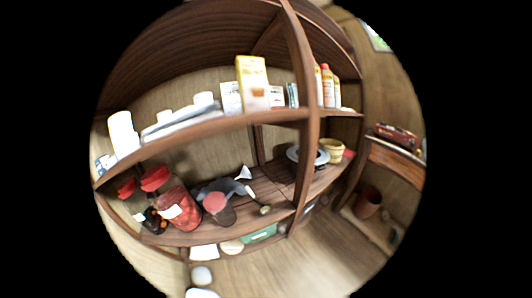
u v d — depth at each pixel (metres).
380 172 0.400
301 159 0.256
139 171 0.312
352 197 0.663
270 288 0.185
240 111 0.404
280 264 0.370
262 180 0.555
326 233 0.498
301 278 0.216
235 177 0.615
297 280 0.209
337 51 0.173
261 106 0.236
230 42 0.197
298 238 0.548
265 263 0.395
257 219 0.328
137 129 0.270
